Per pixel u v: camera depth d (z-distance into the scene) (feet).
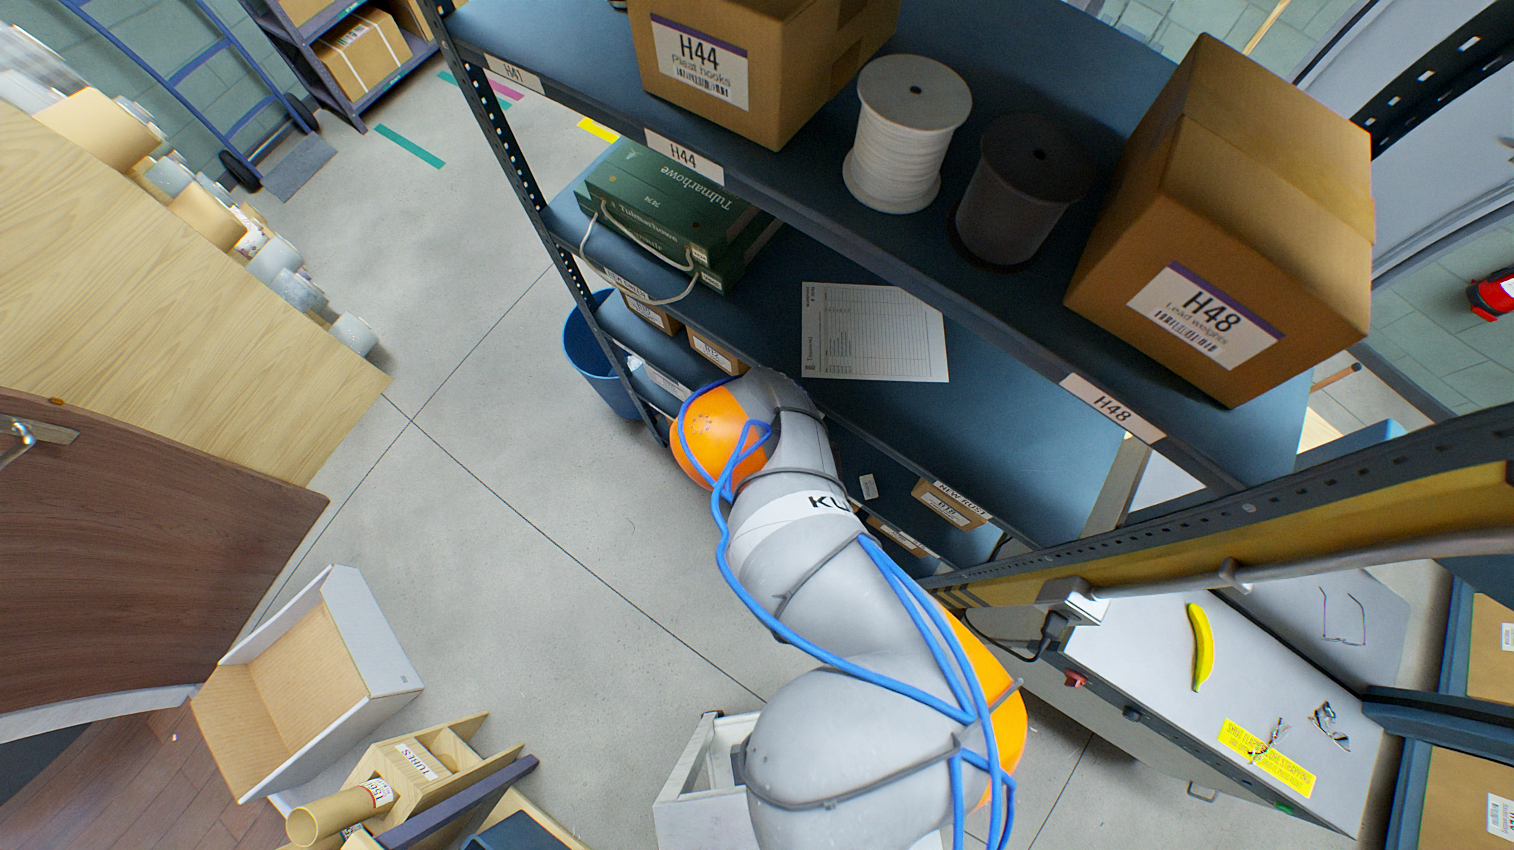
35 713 3.755
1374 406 6.770
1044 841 5.001
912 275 1.360
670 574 5.885
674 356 3.623
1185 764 3.869
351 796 3.019
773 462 1.835
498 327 6.814
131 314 3.384
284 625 5.347
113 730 4.938
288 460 5.637
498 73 1.680
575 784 5.147
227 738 4.403
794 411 1.994
